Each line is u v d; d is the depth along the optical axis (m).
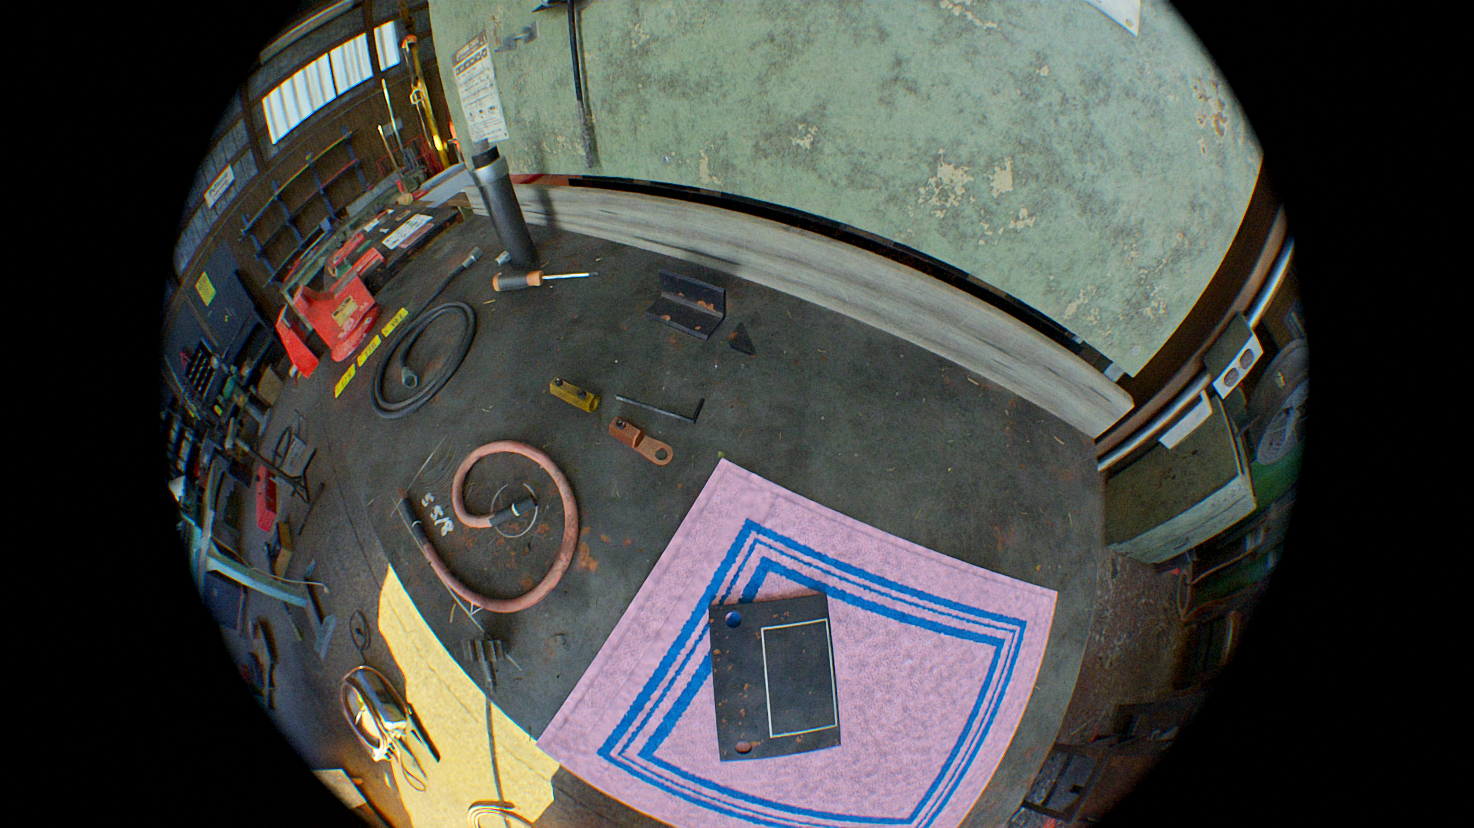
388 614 0.655
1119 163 0.121
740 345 0.408
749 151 0.357
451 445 0.319
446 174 1.431
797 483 0.312
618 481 0.310
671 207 0.455
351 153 1.716
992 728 0.127
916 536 0.275
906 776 0.117
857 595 0.242
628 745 0.153
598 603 0.238
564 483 0.293
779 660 0.206
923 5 0.135
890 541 0.270
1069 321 0.276
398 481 0.279
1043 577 0.223
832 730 0.161
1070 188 0.182
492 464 0.310
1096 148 0.132
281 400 1.201
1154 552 0.569
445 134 3.105
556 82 0.356
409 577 0.212
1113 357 0.251
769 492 0.303
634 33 0.264
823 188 0.352
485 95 0.407
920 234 0.331
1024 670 0.160
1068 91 0.114
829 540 0.274
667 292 0.457
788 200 0.387
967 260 0.319
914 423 0.351
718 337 0.424
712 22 0.232
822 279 0.430
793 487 0.310
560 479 0.295
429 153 3.043
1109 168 0.134
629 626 0.225
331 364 0.398
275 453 0.780
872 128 0.269
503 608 0.212
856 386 0.382
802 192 0.370
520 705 0.161
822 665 0.201
